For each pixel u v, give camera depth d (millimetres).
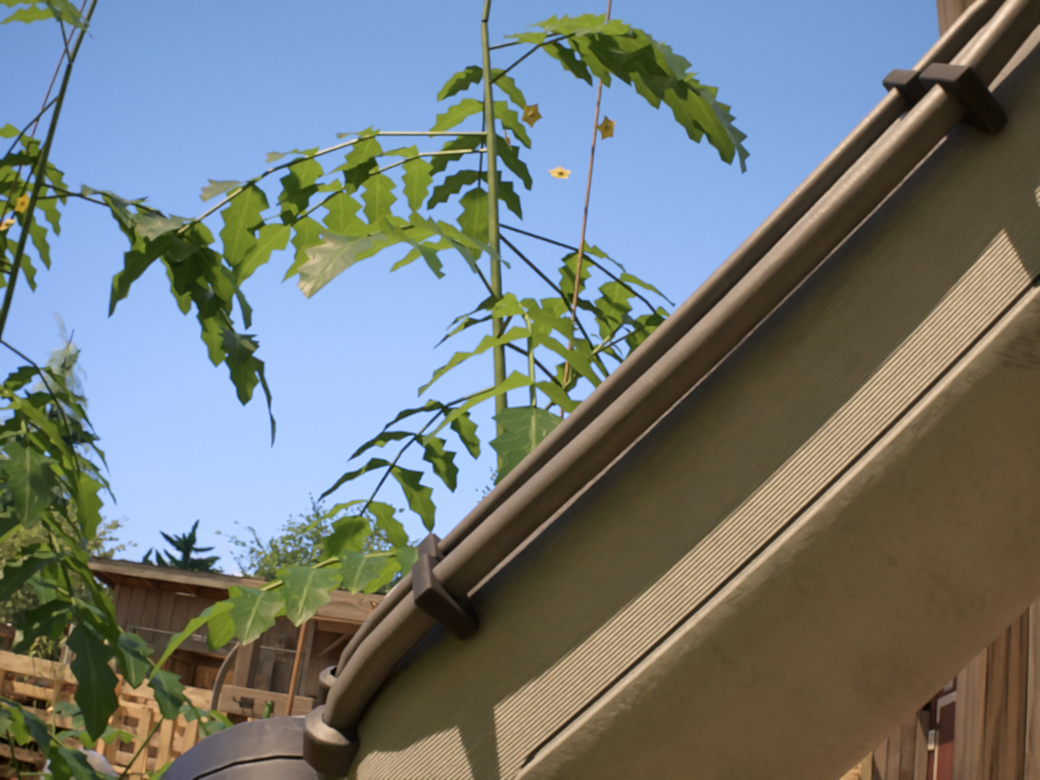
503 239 978
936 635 149
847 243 155
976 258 145
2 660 7984
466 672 160
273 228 1052
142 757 7274
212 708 5502
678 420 158
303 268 647
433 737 159
